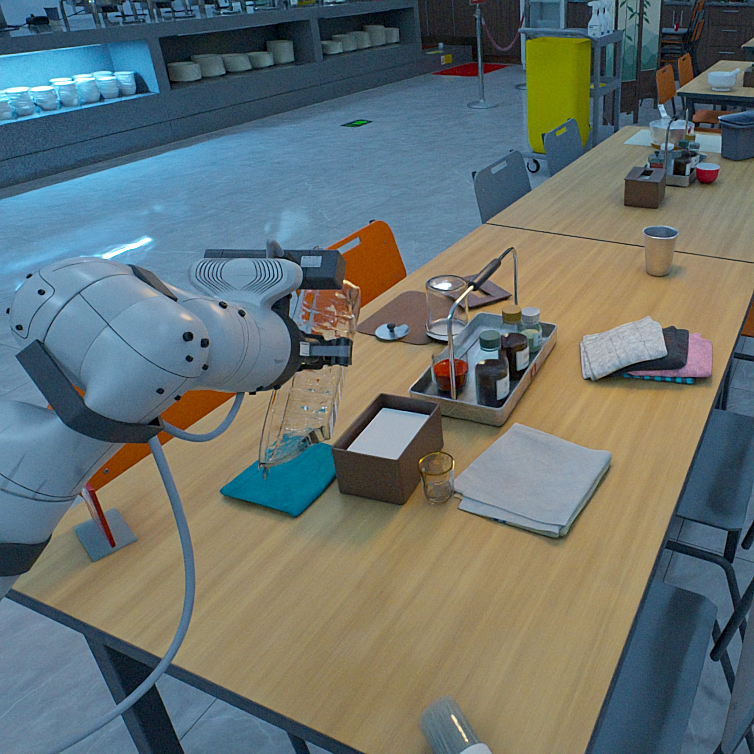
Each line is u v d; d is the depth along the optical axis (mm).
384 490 923
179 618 772
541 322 1314
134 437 414
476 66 9577
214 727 1417
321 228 3976
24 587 809
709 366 1224
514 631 757
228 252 632
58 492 393
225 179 4833
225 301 522
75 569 833
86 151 5101
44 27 5088
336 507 926
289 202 4389
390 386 1184
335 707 681
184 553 450
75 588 808
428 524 899
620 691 1018
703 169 2182
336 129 6197
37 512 388
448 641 746
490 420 1078
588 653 734
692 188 2177
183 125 5813
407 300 1472
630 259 1674
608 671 715
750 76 3781
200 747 1382
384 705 683
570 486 945
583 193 2132
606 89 4927
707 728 1416
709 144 2674
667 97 4056
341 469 927
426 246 3733
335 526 896
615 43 5494
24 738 1397
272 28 7080
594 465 971
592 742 659
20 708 1452
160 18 5776
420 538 877
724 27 8001
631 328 1258
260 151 5512
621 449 1035
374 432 974
